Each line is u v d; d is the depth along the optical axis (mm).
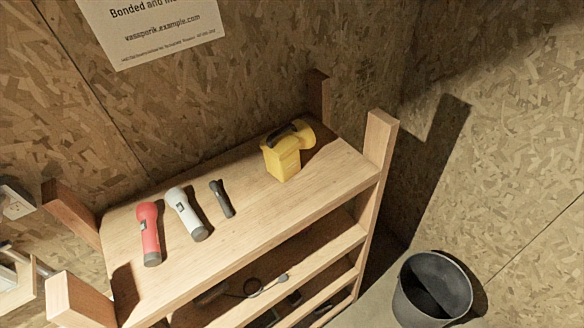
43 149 738
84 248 984
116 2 646
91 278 1080
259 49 910
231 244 797
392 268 2039
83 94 716
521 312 1490
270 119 1110
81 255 994
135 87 773
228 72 898
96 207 918
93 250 1010
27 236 849
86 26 642
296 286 1127
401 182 1835
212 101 926
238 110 1003
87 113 746
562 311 1287
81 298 590
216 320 1041
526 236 1268
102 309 648
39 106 680
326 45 1050
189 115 910
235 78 923
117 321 686
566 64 887
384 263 2068
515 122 1090
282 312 1416
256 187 928
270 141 830
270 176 955
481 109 1178
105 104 757
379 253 2122
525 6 907
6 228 802
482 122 1199
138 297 718
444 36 1169
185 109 890
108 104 761
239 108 1000
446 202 1582
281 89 1054
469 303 1462
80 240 957
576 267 1145
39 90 663
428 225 1804
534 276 1326
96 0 625
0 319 964
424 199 1724
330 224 1270
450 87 1249
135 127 837
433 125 1419
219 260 768
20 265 862
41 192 741
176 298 714
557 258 1194
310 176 941
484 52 1069
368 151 949
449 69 1215
